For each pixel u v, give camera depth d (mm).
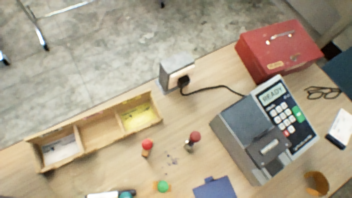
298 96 748
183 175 606
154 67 1810
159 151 628
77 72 1728
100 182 579
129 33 1936
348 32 1752
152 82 721
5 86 1625
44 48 1740
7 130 1491
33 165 582
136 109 669
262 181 550
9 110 1551
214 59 782
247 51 737
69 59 1772
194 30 2017
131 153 619
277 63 696
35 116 1550
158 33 1965
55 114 1569
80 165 593
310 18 2130
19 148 597
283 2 2287
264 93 608
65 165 589
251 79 760
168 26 2010
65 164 590
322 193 590
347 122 704
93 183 577
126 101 627
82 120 601
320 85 775
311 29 2155
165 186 525
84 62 1772
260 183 548
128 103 648
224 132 592
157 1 2133
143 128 646
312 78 785
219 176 613
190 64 617
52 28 1888
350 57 1420
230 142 589
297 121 609
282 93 620
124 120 650
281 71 701
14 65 1706
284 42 737
